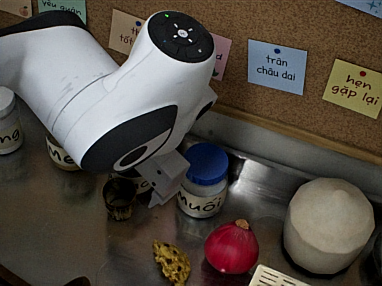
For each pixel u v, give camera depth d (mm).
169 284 930
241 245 897
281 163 1014
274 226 1000
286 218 954
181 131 727
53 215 982
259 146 1000
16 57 596
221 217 1003
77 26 644
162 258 916
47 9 902
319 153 964
